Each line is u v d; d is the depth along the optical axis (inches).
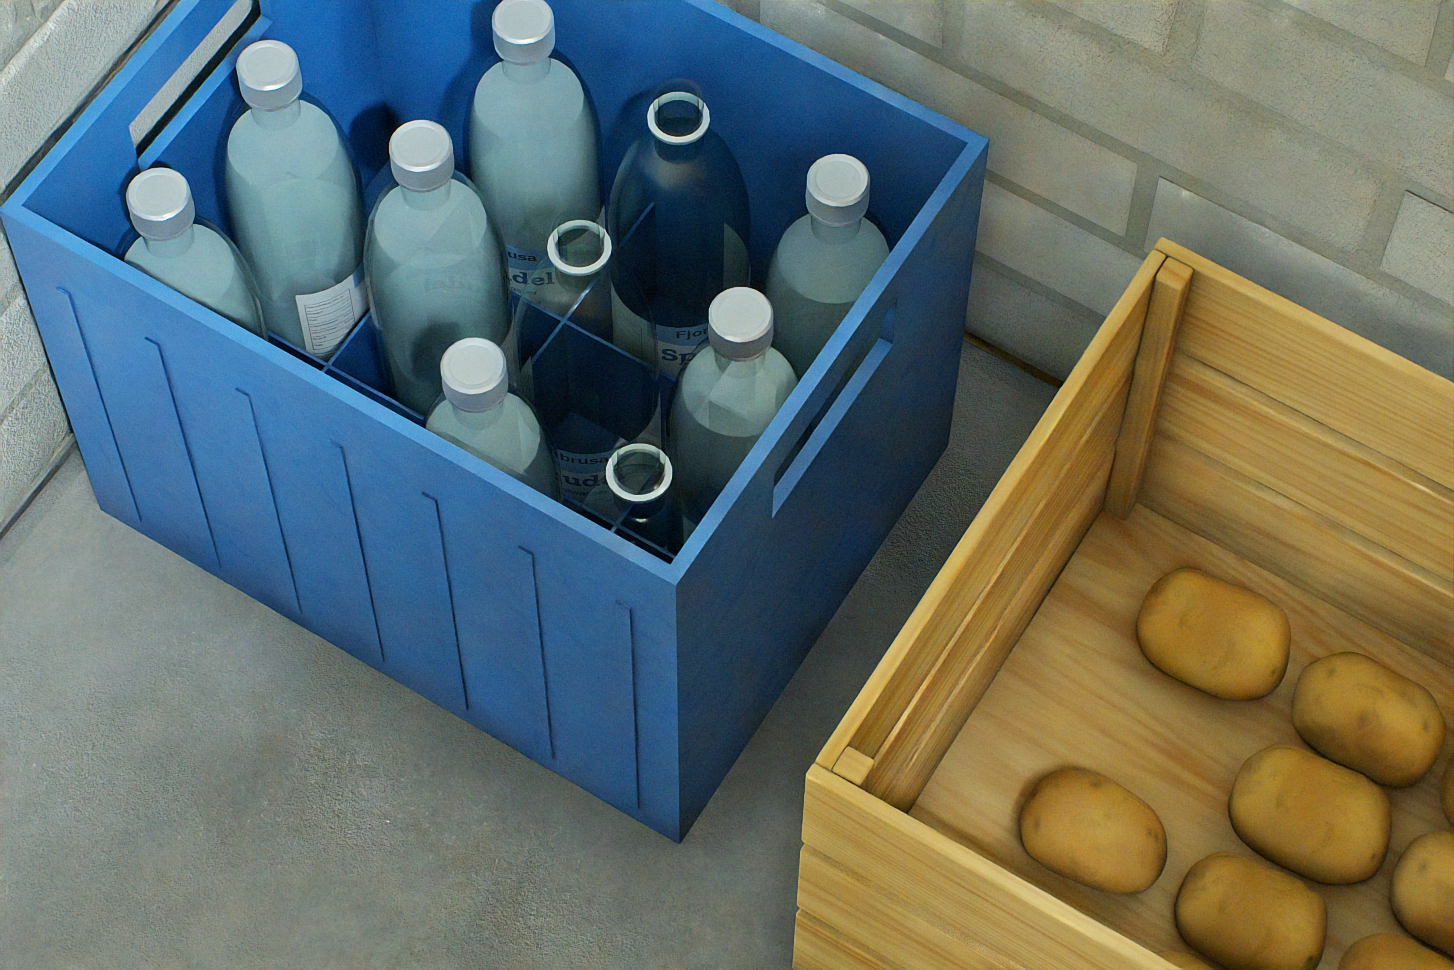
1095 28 64.61
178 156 68.29
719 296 62.88
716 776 70.15
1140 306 65.57
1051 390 75.84
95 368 67.12
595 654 64.19
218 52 72.28
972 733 71.17
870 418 66.76
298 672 72.09
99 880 69.63
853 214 64.41
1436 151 61.49
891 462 70.56
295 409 62.83
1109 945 58.28
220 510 69.66
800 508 65.11
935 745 69.23
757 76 66.59
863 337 62.92
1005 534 64.39
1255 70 62.61
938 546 73.79
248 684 71.94
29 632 72.51
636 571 59.84
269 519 68.24
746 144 68.94
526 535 61.39
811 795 60.42
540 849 70.08
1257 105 63.66
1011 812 70.26
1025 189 70.52
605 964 68.81
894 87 70.01
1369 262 65.66
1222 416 69.17
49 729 71.35
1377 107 61.44
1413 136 61.52
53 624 72.62
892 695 61.89
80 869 69.75
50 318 66.30
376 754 71.14
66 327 66.20
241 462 66.70
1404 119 61.28
